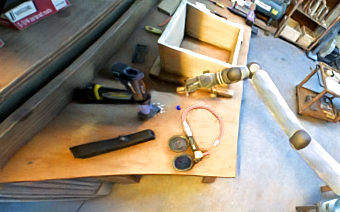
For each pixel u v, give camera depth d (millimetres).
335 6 3121
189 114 862
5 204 879
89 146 552
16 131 491
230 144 954
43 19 348
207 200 1403
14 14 310
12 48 308
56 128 562
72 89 599
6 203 882
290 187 2044
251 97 2257
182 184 1327
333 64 4436
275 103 747
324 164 718
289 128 786
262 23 2899
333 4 3117
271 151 2102
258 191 1765
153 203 1154
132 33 834
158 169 669
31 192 623
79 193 833
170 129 767
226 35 1113
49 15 355
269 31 3070
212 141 890
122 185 1099
